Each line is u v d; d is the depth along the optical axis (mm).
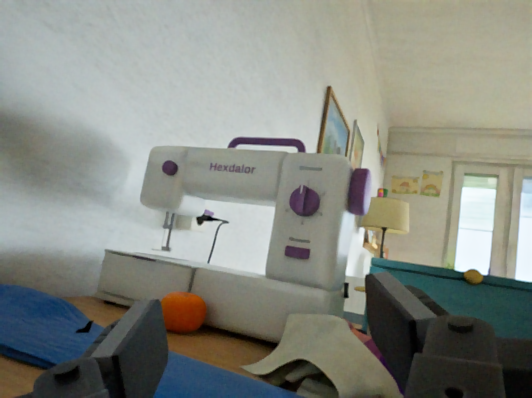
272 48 1261
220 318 526
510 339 82
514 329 580
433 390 53
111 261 615
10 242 530
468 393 52
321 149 1855
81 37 599
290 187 562
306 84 1613
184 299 495
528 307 579
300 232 543
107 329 111
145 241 786
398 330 95
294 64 1460
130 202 735
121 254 611
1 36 491
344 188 543
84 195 635
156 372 112
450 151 4246
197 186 639
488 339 73
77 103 605
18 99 519
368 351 348
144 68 732
